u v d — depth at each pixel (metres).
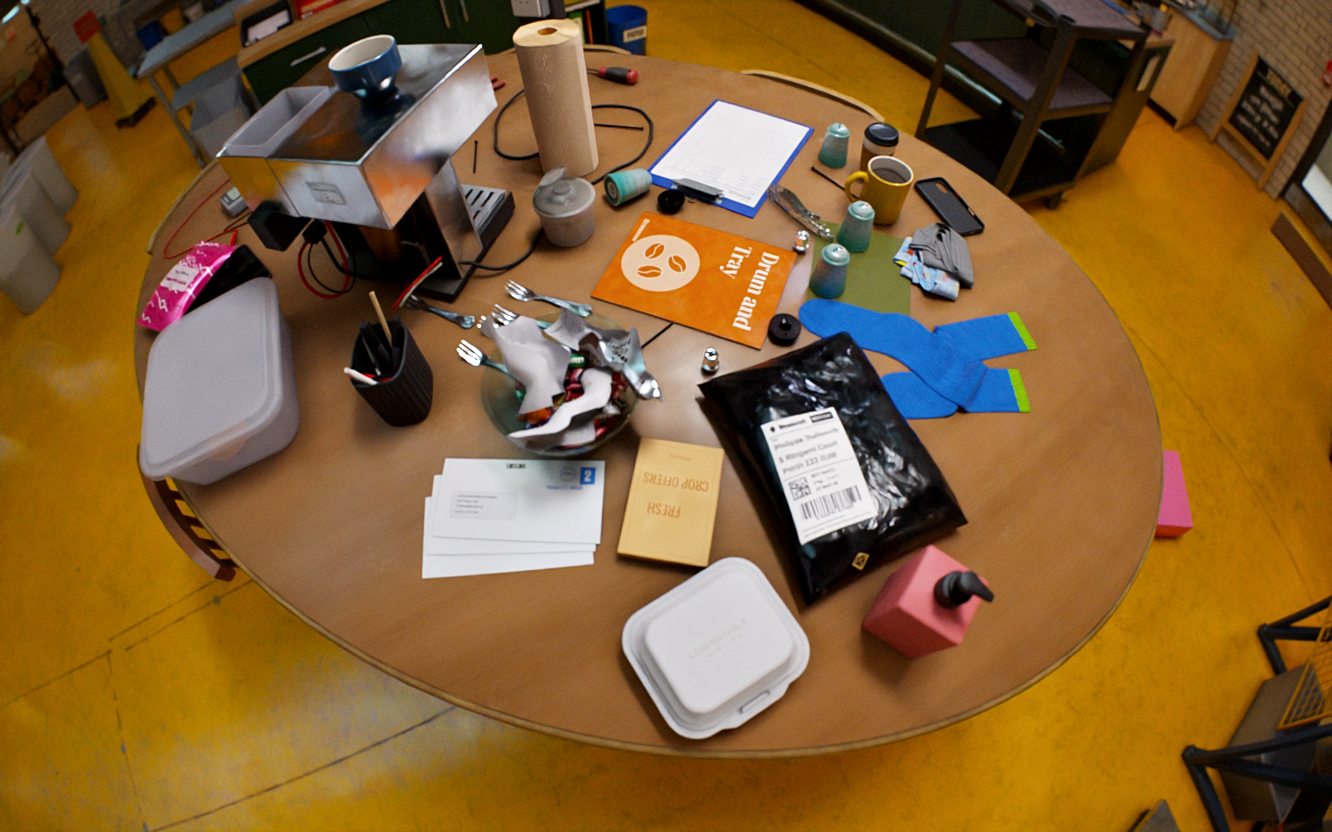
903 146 1.046
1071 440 0.710
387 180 0.630
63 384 2.256
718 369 0.805
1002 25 2.259
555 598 0.664
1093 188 2.434
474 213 0.927
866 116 1.103
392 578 0.685
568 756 1.420
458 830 1.322
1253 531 1.474
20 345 2.493
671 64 1.240
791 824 1.288
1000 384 0.761
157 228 1.152
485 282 0.917
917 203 0.958
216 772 1.378
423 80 0.660
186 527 0.773
